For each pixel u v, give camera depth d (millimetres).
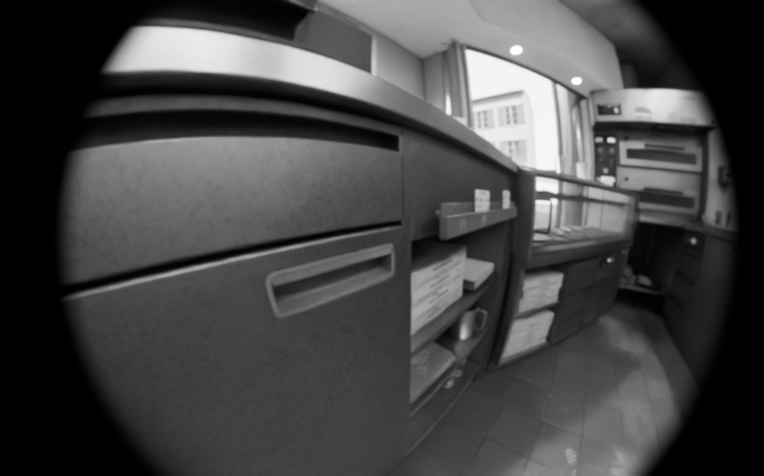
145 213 74
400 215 261
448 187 337
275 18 99
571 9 590
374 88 172
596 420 447
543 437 480
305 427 186
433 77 964
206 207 108
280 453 157
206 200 107
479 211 356
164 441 64
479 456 479
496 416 644
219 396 115
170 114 85
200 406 99
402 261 276
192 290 104
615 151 1013
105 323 50
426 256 446
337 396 221
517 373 865
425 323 439
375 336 259
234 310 130
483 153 392
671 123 532
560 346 977
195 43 57
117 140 57
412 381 489
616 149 1002
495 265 723
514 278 734
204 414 101
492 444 517
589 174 1188
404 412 364
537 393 704
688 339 418
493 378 867
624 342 800
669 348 561
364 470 297
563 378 738
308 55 118
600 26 603
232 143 113
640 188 902
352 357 233
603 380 623
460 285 548
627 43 600
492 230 709
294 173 156
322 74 132
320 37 135
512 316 741
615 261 870
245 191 129
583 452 349
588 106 1022
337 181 189
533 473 355
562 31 637
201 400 101
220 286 121
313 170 168
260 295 147
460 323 695
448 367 576
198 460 83
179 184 90
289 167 152
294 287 193
